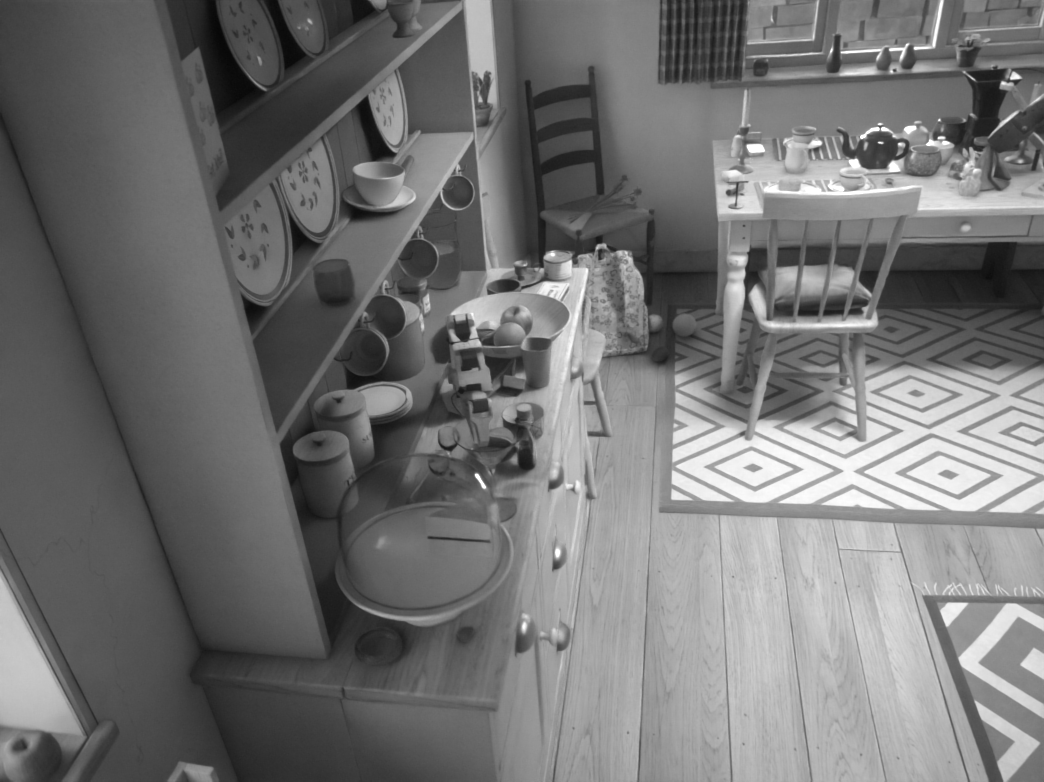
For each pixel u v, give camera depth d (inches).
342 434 64.44
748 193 126.78
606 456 129.56
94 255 41.30
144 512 50.04
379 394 77.13
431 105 89.60
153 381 44.90
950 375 138.50
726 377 138.18
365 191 71.71
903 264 169.41
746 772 85.40
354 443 68.19
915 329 151.07
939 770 83.77
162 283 41.49
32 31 35.81
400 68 88.10
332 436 64.24
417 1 71.70
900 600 101.62
